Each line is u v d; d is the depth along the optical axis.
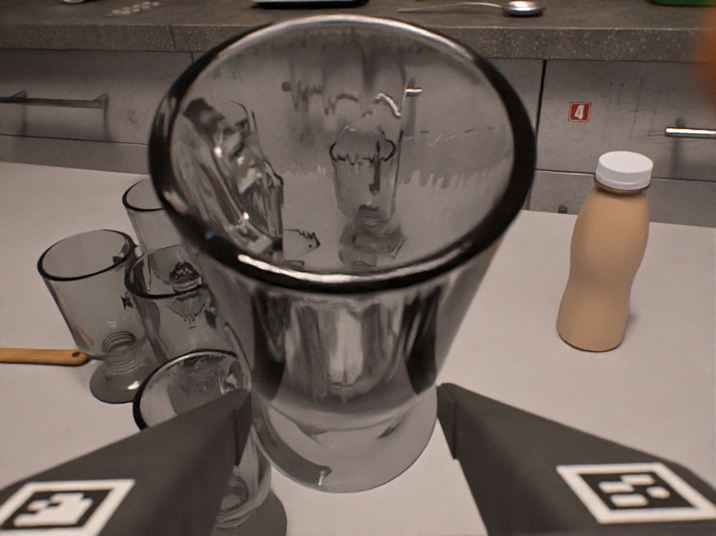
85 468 0.113
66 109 1.029
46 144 1.085
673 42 0.690
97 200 0.882
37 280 0.720
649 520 0.089
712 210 0.824
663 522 0.088
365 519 0.440
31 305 0.680
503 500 0.116
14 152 1.117
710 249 0.691
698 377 0.533
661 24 0.698
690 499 0.094
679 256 0.683
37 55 0.985
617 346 0.571
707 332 0.579
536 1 0.829
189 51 0.863
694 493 0.096
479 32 0.741
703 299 0.619
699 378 0.532
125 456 0.120
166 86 0.951
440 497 0.451
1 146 1.118
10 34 0.929
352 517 0.442
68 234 0.806
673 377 0.535
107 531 0.090
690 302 0.617
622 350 0.566
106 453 0.122
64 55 0.970
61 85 1.005
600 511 0.091
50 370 0.590
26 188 0.929
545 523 0.094
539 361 0.561
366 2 0.887
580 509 0.093
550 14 0.766
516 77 0.798
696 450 0.471
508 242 0.727
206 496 0.129
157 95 0.964
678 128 0.741
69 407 0.548
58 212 0.858
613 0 0.807
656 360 0.553
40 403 0.555
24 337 0.634
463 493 0.453
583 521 0.090
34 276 0.728
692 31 0.679
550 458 0.111
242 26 0.820
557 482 0.102
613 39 0.705
